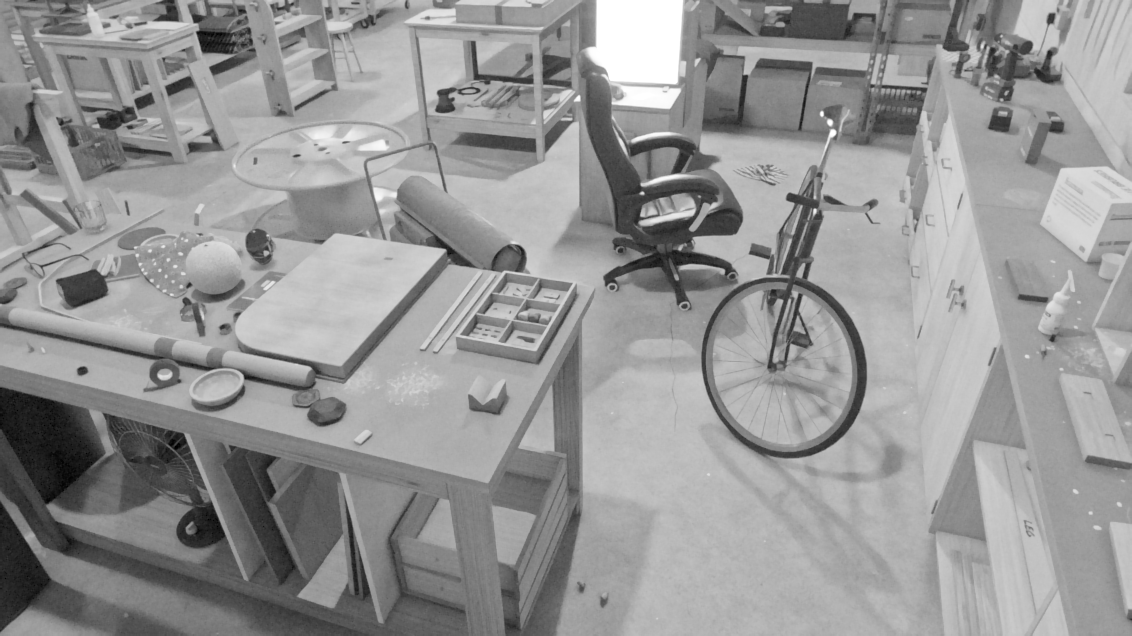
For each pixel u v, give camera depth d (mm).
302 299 2094
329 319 2008
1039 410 1699
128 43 4966
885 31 5206
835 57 6961
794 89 5361
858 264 3976
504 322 2011
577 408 2382
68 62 6314
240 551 2278
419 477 1696
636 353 3417
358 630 2276
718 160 5141
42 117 3719
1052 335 1894
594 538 2581
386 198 4779
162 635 2338
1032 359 1847
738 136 5480
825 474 2782
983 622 2105
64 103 3675
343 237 2383
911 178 4422
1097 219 2147
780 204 4573
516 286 2190
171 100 6638
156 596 2454
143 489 2676
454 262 3613
